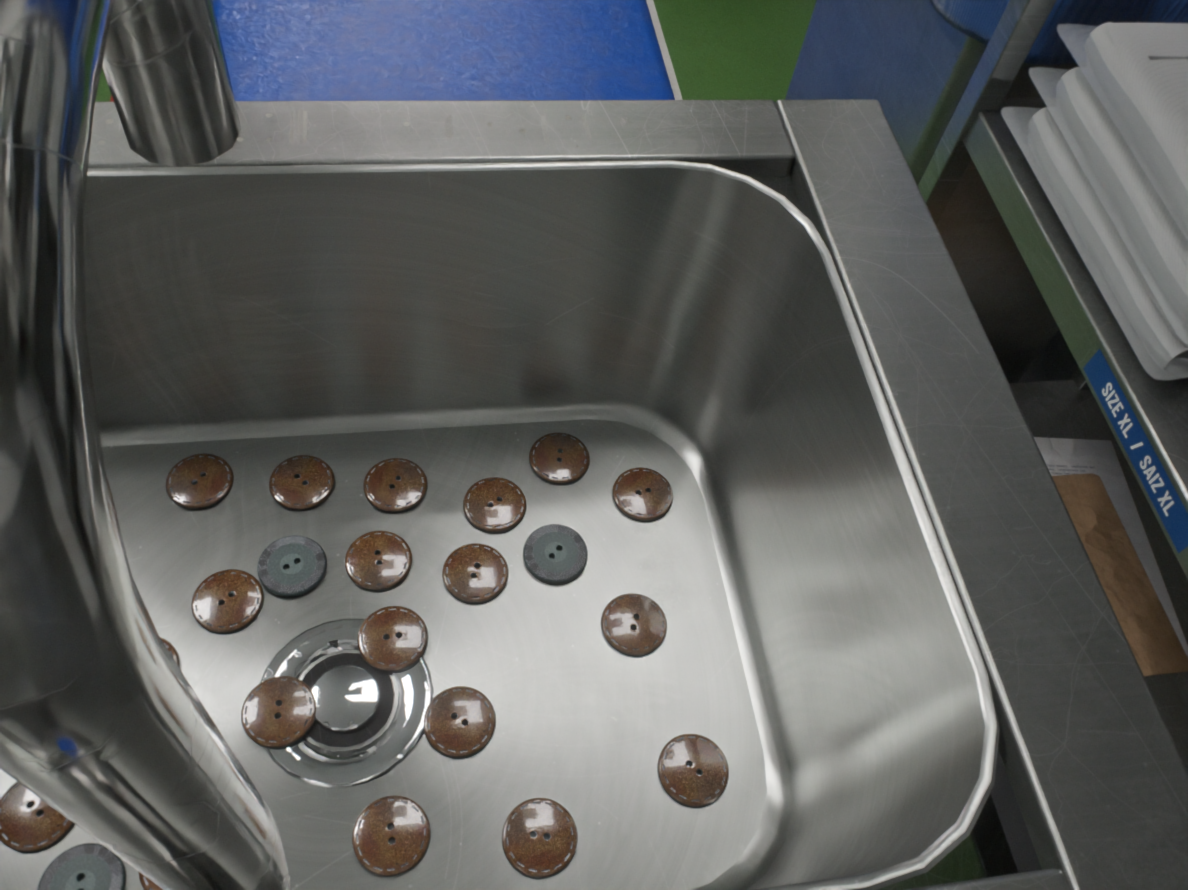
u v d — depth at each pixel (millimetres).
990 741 261
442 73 1736
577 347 441
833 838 323
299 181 354
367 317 409
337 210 366
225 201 356
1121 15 866
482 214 378
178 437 441
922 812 273
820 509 358
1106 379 736
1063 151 806
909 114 1016
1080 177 789
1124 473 1233
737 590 427
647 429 471
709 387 443
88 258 366
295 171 351
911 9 999
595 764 382
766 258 386
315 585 408
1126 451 720
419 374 440
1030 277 1184
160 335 400
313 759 371
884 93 1065
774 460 395
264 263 380
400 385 443
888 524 314
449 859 358
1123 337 743
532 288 410
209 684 383
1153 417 702
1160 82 724
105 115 355
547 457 453
